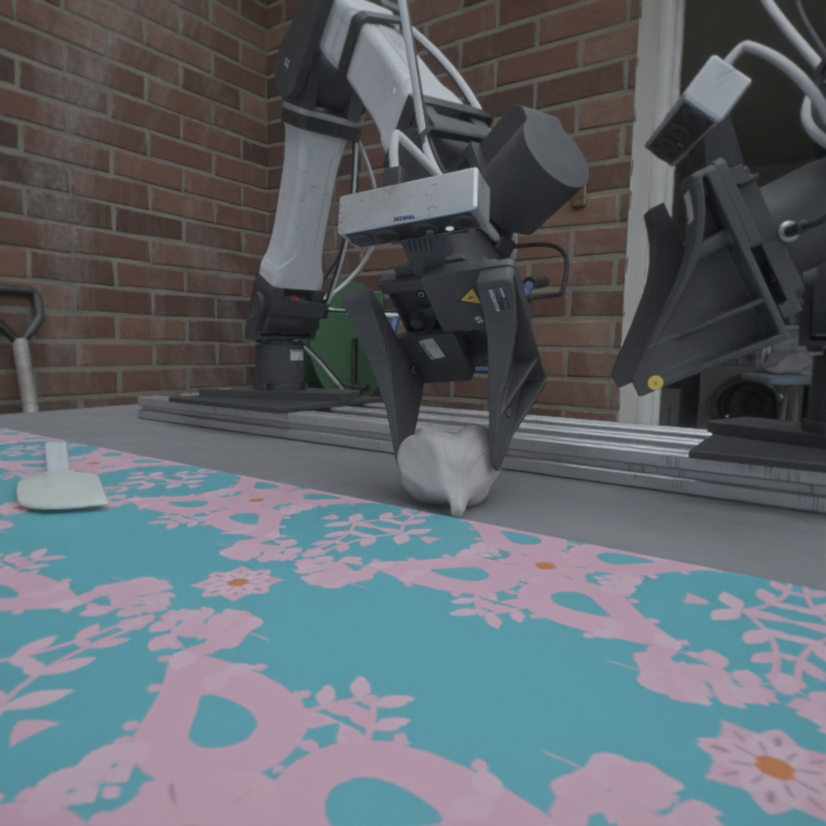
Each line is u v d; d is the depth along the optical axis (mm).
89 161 1618
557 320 1569
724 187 318
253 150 2057
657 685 190
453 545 320
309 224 699
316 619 232
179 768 150
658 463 459
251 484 449
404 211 356
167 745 158
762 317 334
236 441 661
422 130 439
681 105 334
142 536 326
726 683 192
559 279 1555
